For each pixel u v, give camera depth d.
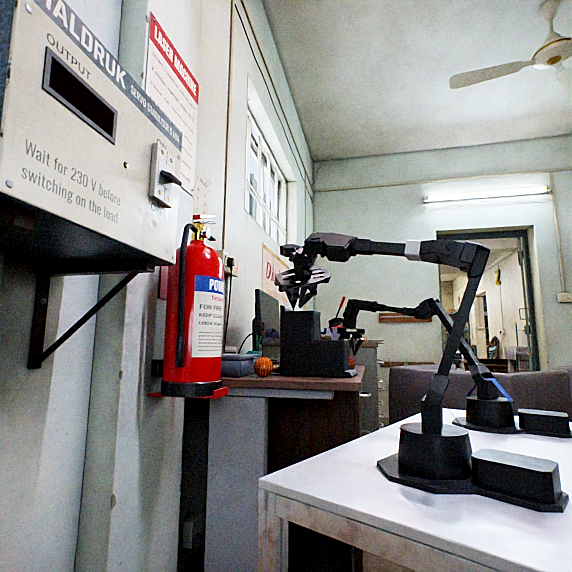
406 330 3.917
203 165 1.451
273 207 3.384
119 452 0.803
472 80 2.535
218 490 1.084
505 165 3.938
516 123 3.650
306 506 0.598
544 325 3.629
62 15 0.459
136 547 0.852
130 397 0.846
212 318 0.914
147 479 0.900
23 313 0.676
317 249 0.859
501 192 3.847
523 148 3.922
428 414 0.679
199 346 0.884
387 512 0.533
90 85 0.501
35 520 0.690
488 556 0.435
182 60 1.127
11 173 0.386
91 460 0.803
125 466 0.821
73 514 0.776
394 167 4.211
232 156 1.770
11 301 0.654
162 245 0.668
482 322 9.874
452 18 2.491
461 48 2.737
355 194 4.268
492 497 0.585
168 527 0.985
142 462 0.882
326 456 0.801
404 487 0.628
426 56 2.811
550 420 1.008
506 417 1.062
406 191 4.138
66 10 0.466
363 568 1.398
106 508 0.779
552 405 1.844
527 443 0.920
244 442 1.088
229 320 1.678
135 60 0.943
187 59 1.168
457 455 0.646
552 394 1.862
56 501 0.736
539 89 3.174
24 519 0.669
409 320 3.909
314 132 3.828
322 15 2.468
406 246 0.753
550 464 0.591
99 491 0.788
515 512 0.539
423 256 0.744
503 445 0.899
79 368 0.803
